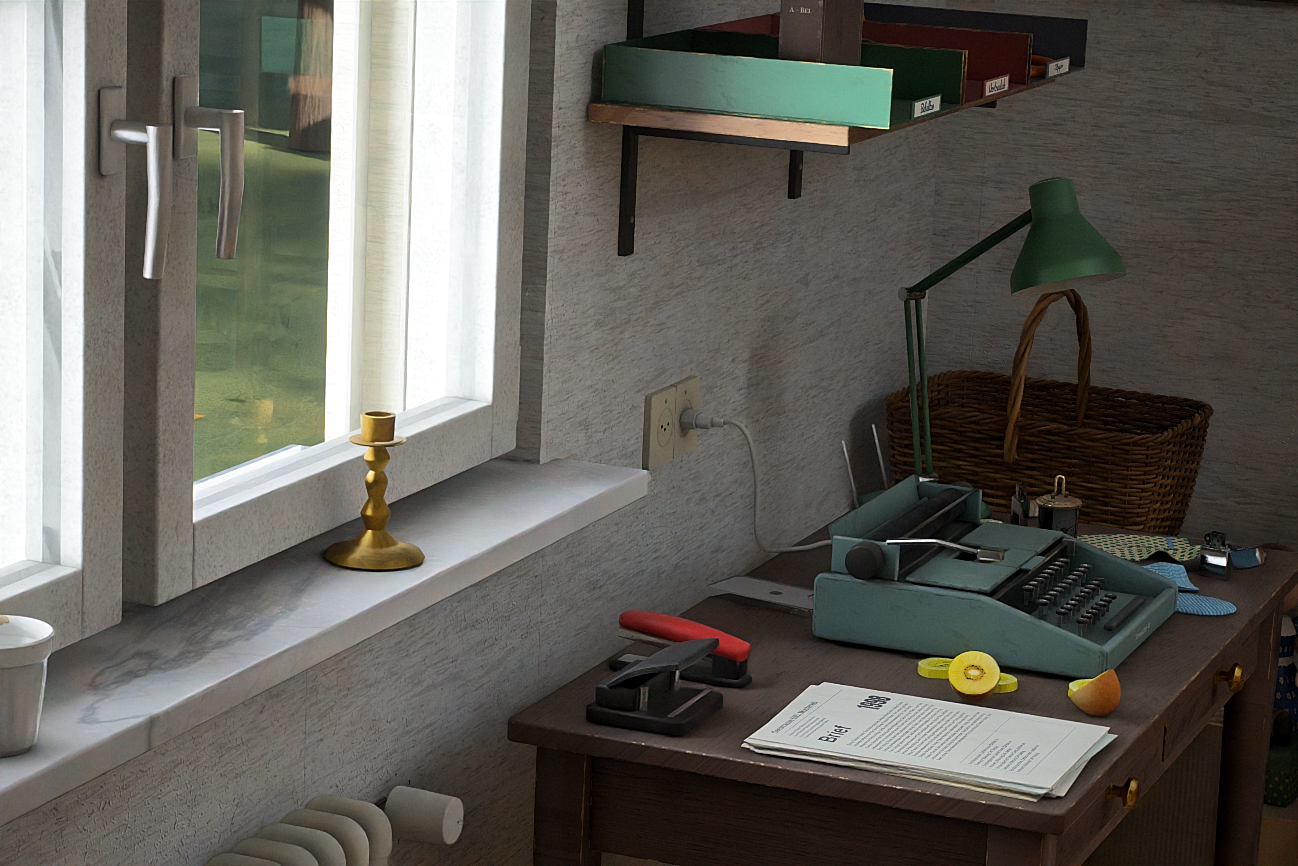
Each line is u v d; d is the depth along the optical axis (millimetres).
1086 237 3800
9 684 2464
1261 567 3908
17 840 2646
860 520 3572
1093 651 3382
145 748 2597
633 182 3640
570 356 3562
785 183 4124
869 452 4573
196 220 2804
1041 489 4351
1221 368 4589
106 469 2715
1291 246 4519
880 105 3397
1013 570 3516
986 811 3016
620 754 3152
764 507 4200
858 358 4478
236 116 2732
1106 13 4560
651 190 3718
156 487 2800
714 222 3913
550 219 3468
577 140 3508
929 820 3084
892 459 4449
